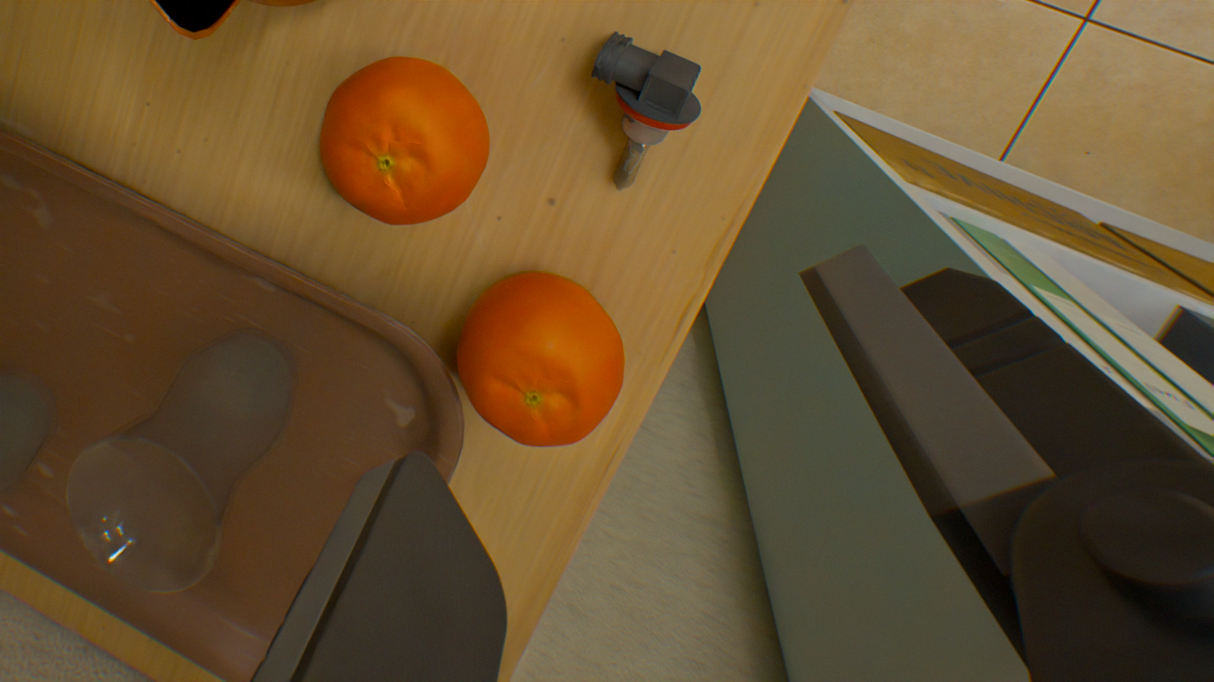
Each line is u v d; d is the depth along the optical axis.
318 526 0.358
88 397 0.376
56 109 0.356
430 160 0.264
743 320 0.878
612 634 0.535
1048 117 1.065
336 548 0.075
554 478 0.329
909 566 0.465
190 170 0.344
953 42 1.075
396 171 0.265
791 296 0.778
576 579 0.567
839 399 0.612
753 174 0.288
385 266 0.330
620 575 0.584
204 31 0.238
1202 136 1.029
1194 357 0.632
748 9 0.279
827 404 0.626
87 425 0.380
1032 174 1.012
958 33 1.072
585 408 0.268
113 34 0.341
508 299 0.281
